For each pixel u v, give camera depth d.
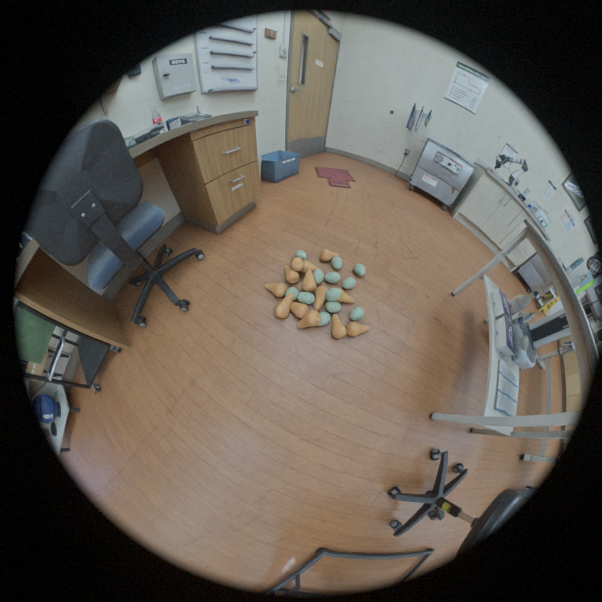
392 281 0.900
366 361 0.689
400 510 0.313
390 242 1.061
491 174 0.739
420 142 1.284
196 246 0.918
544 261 0.197
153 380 0.537
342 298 0.764
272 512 0.328
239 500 0.342
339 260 0.856
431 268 0.999
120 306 0.670
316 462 0.477
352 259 0.944
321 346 0.707
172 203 0.850
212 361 0.631
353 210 1.201
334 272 0.817
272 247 0.938
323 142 1.932
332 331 0.695
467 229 1.516
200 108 0.460
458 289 0.843
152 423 0.436
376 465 0.466
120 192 0.209
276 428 0.537
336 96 1.183
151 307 0.702
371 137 1.607
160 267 0.684
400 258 0.998
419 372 0.671
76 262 0.161
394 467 0.454
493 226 1.165
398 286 0.888
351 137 1.749
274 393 0.603
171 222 0.936
